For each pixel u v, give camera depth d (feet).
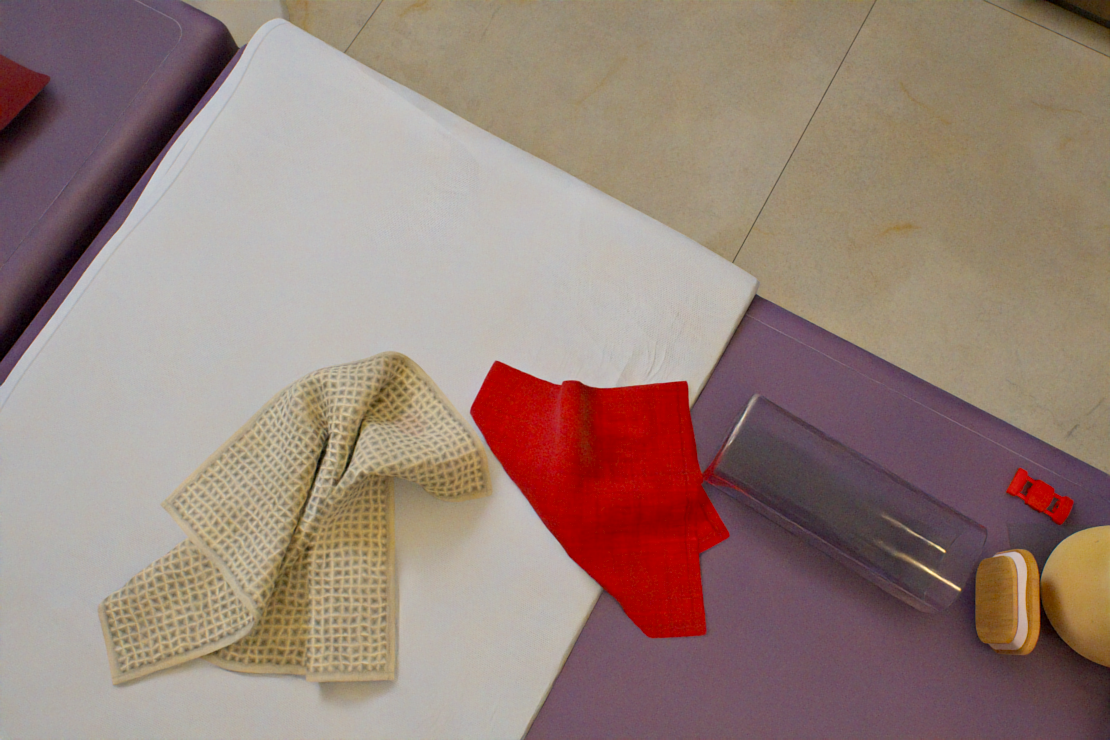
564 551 2.582
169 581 2.509
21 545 2.568
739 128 5.480
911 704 2.489
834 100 5.540
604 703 2.481
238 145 2.914
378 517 2.587
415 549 2.579
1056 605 2.387
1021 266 5.257
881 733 2.468
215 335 2.745
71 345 2.727
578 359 2.737
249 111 2.944
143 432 2.661
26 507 2.596
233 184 2.877
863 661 2.519
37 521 2.587
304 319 2.762
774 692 2.494
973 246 5.288
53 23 3.044
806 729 2.469
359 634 2.486
